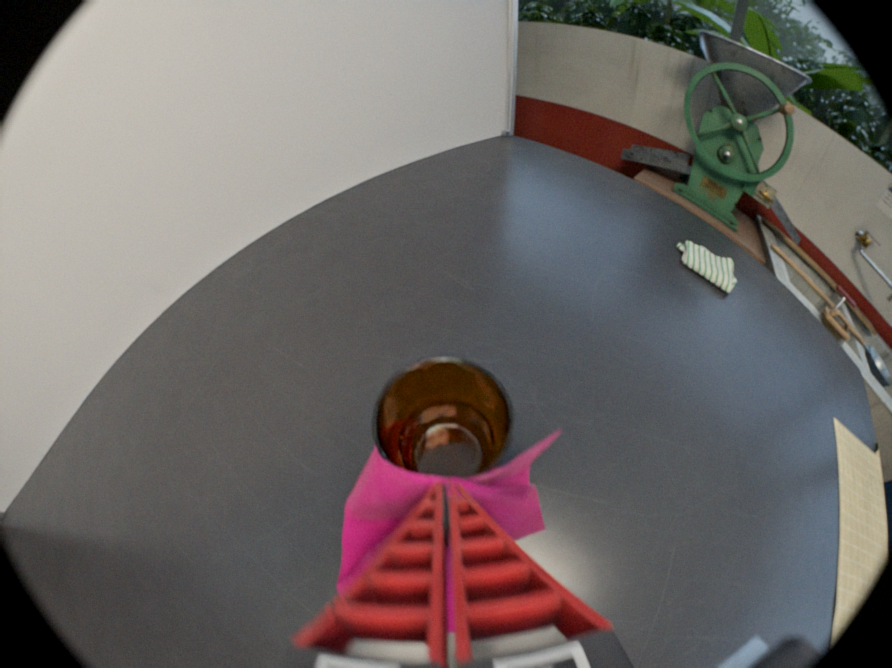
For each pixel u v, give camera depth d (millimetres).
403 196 503
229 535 178
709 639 82
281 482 218
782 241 643
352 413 260
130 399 257
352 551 181
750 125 397
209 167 310
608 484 208
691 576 135
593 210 468
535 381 274
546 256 384
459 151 653
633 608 133
